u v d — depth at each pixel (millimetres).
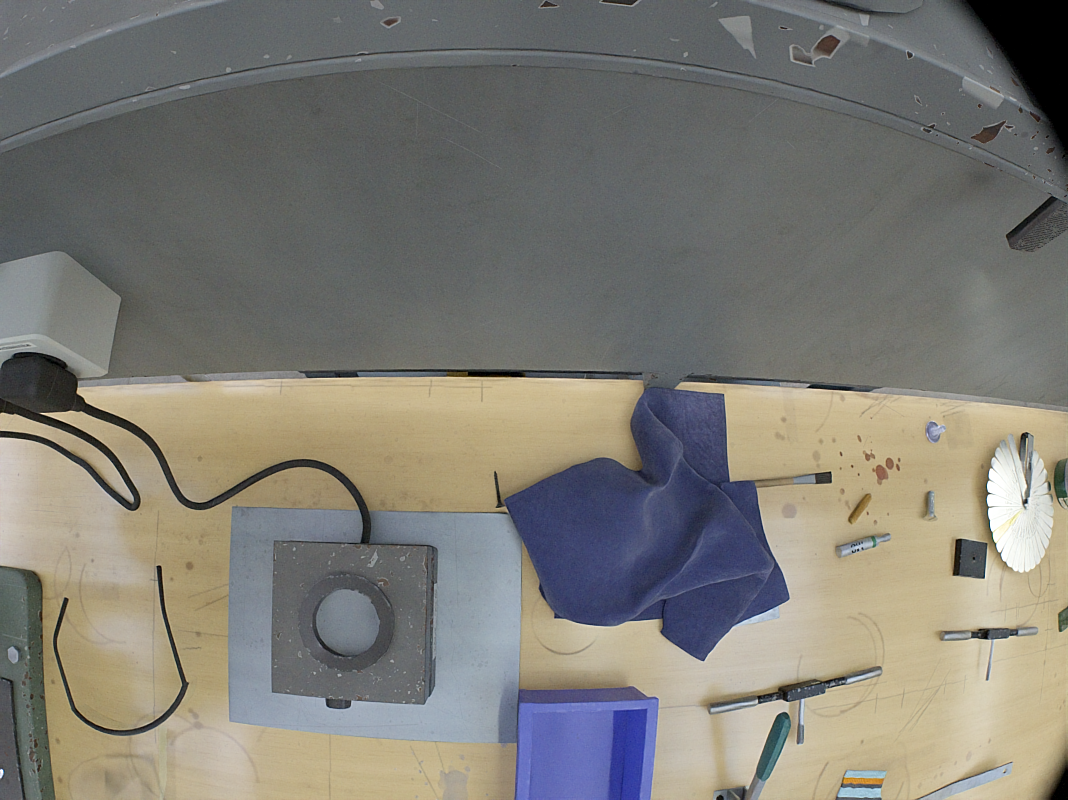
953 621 473
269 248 300
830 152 189
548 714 485
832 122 172
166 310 372
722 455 519
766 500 512
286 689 428
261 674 510
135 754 503
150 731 507
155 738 506
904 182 193
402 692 423
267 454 547
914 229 225
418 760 492
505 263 318
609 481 480
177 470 550
